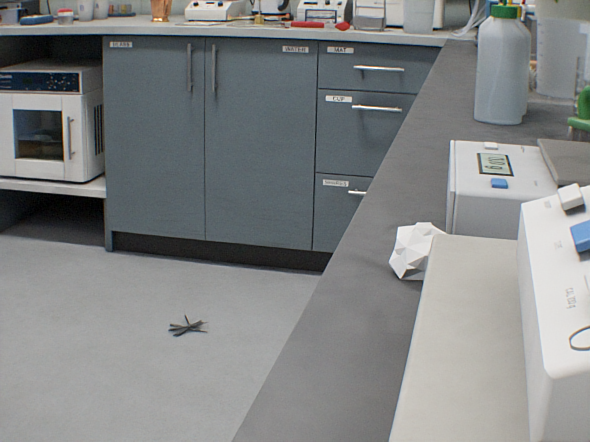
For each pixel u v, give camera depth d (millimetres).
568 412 261
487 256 503
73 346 2414
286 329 2596
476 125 1147
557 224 396
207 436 1974
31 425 1962
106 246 3229
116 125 3030
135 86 2970
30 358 2318
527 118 1223
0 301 2707
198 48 2878
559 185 609
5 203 3436
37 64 3295
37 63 3331
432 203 758
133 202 3104
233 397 2168
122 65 2958
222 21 3085
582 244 336
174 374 2280
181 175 3029
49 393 2129
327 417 393
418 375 353
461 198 588
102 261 3127
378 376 435
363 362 451
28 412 2022
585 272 326
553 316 297
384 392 418
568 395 259
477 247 519
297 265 3105
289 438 374
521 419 315
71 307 2694
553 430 264
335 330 490
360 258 612
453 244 524
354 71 2783
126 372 2276
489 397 334
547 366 262
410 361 367
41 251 3208
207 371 2306
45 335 2475
